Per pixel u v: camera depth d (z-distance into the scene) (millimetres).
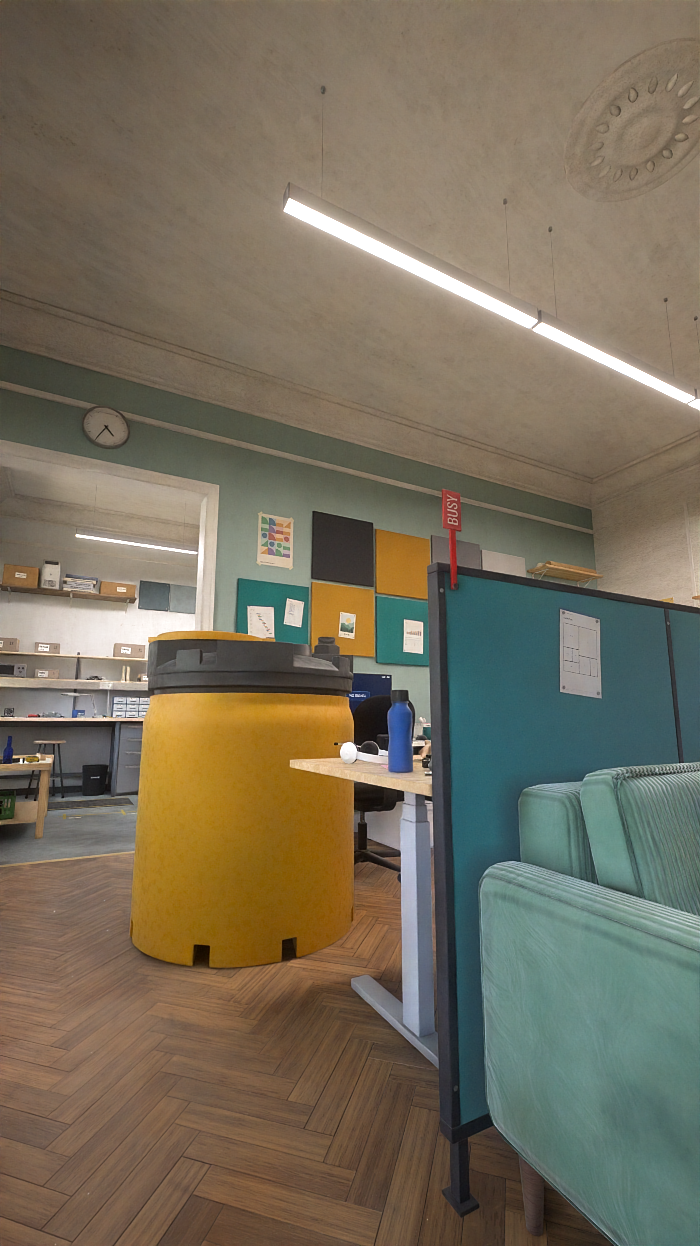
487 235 2998
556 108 2376
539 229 2961
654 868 899
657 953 711
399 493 4906
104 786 6268
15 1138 1114
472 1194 985
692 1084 658
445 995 1006
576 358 4013
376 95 2328
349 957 1968
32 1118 1170
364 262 3177
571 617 1316
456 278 2482
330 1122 1159
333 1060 1372
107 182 2708
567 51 2174
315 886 2045
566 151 2545
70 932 2195
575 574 5626
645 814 932
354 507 4648
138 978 1805
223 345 3883
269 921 1932
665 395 4466
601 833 945
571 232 2979
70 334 3665
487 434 5080
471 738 1116
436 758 1087
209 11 2054
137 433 3849
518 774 1163
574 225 2937
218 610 3941
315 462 4497
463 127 2453
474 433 5063
